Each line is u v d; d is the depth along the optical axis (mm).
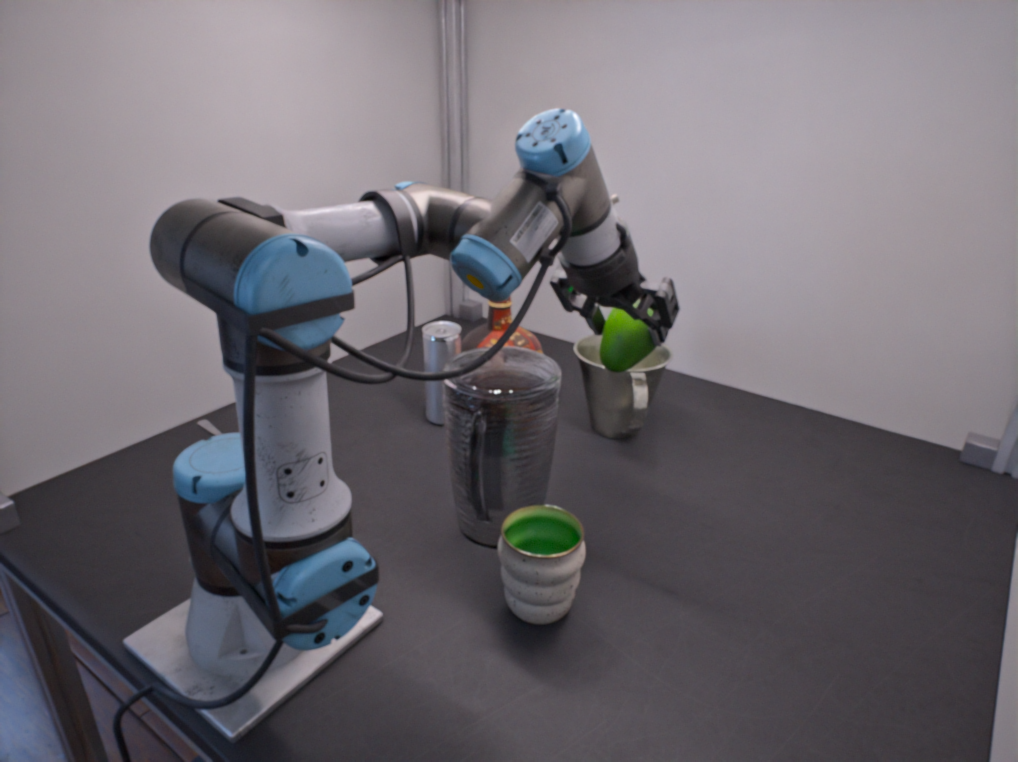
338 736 623
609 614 759
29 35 820
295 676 667
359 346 1389
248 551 526
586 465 1025
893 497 965
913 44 942
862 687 680
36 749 1590
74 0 846
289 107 1118
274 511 514
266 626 520
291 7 1075
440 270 1526
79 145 891
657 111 1175
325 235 574
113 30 888
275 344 437
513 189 591
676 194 1205
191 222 496
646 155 1213
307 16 1100
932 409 1083
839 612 768
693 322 1268
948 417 1074
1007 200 940
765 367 1217
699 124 1142
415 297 1484
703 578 813
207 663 666
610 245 670
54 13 833
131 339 1013
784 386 1209
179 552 840
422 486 970
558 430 1116
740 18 1054
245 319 420
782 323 1173
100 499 933
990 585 812
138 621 741
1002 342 999
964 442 1073
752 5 1038
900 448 1083
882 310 1076
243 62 1036
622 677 685
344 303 467
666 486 979
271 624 509
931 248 1010
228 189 1071
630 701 660
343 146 1224
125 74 912
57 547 846
